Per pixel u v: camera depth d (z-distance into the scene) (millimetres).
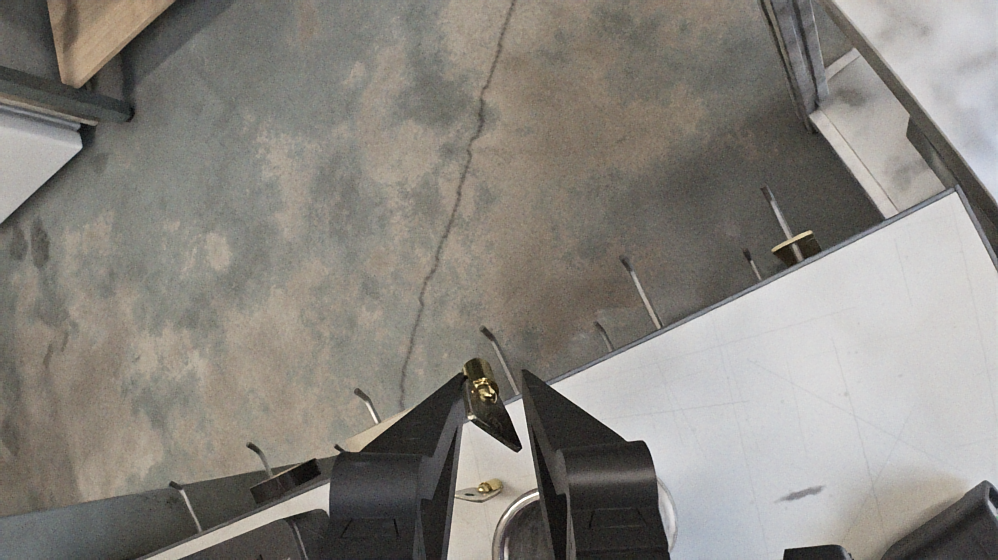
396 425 208
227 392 1657
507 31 1416
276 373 1599
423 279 1460
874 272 363
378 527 169
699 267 1240
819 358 372
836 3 467
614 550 160
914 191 971
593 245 1320
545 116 1373
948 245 348
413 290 1468
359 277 1523
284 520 459
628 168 1302
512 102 1403
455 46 1462
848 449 363
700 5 1262
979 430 337
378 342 1494
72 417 1893
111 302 1845
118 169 1866
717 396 393
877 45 454
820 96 1006
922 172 967
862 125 1005
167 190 1779
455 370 1419
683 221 1256
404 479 172
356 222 1534
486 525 445
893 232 360
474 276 1414
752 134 1214
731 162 1227
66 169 1964
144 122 1834
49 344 1952
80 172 1935
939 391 346
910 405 352
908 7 446
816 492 368
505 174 1400
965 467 338
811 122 1065
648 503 170
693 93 1260
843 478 363
